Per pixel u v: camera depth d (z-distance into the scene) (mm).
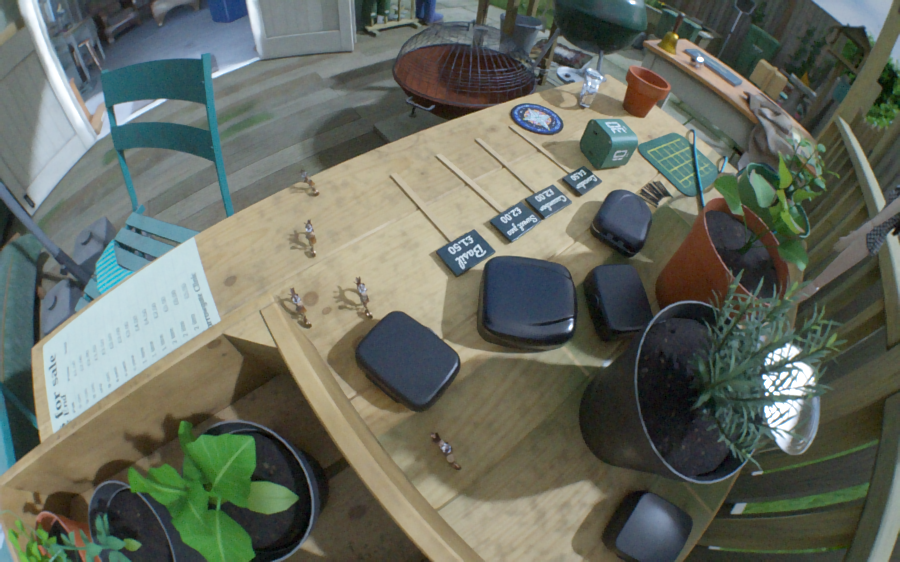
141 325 255
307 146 1498
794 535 115
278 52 2044
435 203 386
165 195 1256
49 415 160
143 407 149
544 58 1892
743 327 319
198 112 1660
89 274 939
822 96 1351
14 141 779
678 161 498
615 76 2368
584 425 242
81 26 1771
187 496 91
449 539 138
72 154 1296
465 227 369
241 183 1331
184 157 1416
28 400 451
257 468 150
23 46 580
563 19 1250
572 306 281
